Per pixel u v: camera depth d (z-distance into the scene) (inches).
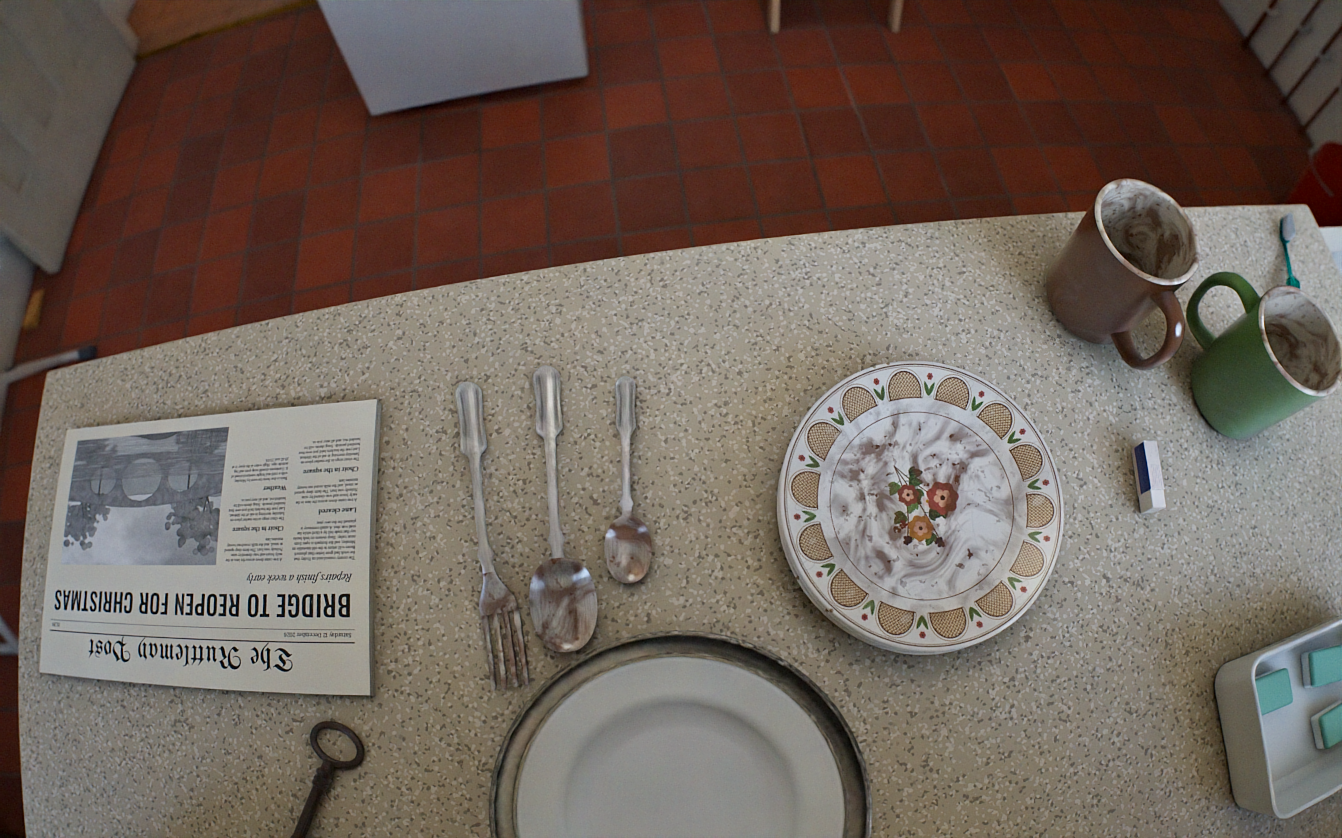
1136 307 17.50
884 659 16.85
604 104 68.17
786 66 70.21
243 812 15.10
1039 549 16.54
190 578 16.90
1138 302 17.26
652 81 69.28
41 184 58.50
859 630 15.82
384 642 16.86
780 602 17.36
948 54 71.60
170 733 15.69
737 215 63.45
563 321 19.95
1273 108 71.95
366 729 16.07
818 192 64.44
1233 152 68.60
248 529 17.43
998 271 20.65
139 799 14.95
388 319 19.99
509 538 17.85
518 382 19.32
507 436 18.79
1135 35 74.84
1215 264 21.01
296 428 18.44
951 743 16.10
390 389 19.23
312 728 15.80
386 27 56.63
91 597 16.55
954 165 65.95
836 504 17.29
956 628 15.92
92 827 14.50
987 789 15.66
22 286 60.68
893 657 16.87
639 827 15.17
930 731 16.22
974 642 15.68
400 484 18.30
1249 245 21.36
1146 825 15.10
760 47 71.20
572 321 19.95
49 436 18.62
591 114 67.70
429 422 18.91
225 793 15.24
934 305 20.21
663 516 18.09
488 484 18.33
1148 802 15.31
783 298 20.23
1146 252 18.97
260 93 70.36
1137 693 16.36
